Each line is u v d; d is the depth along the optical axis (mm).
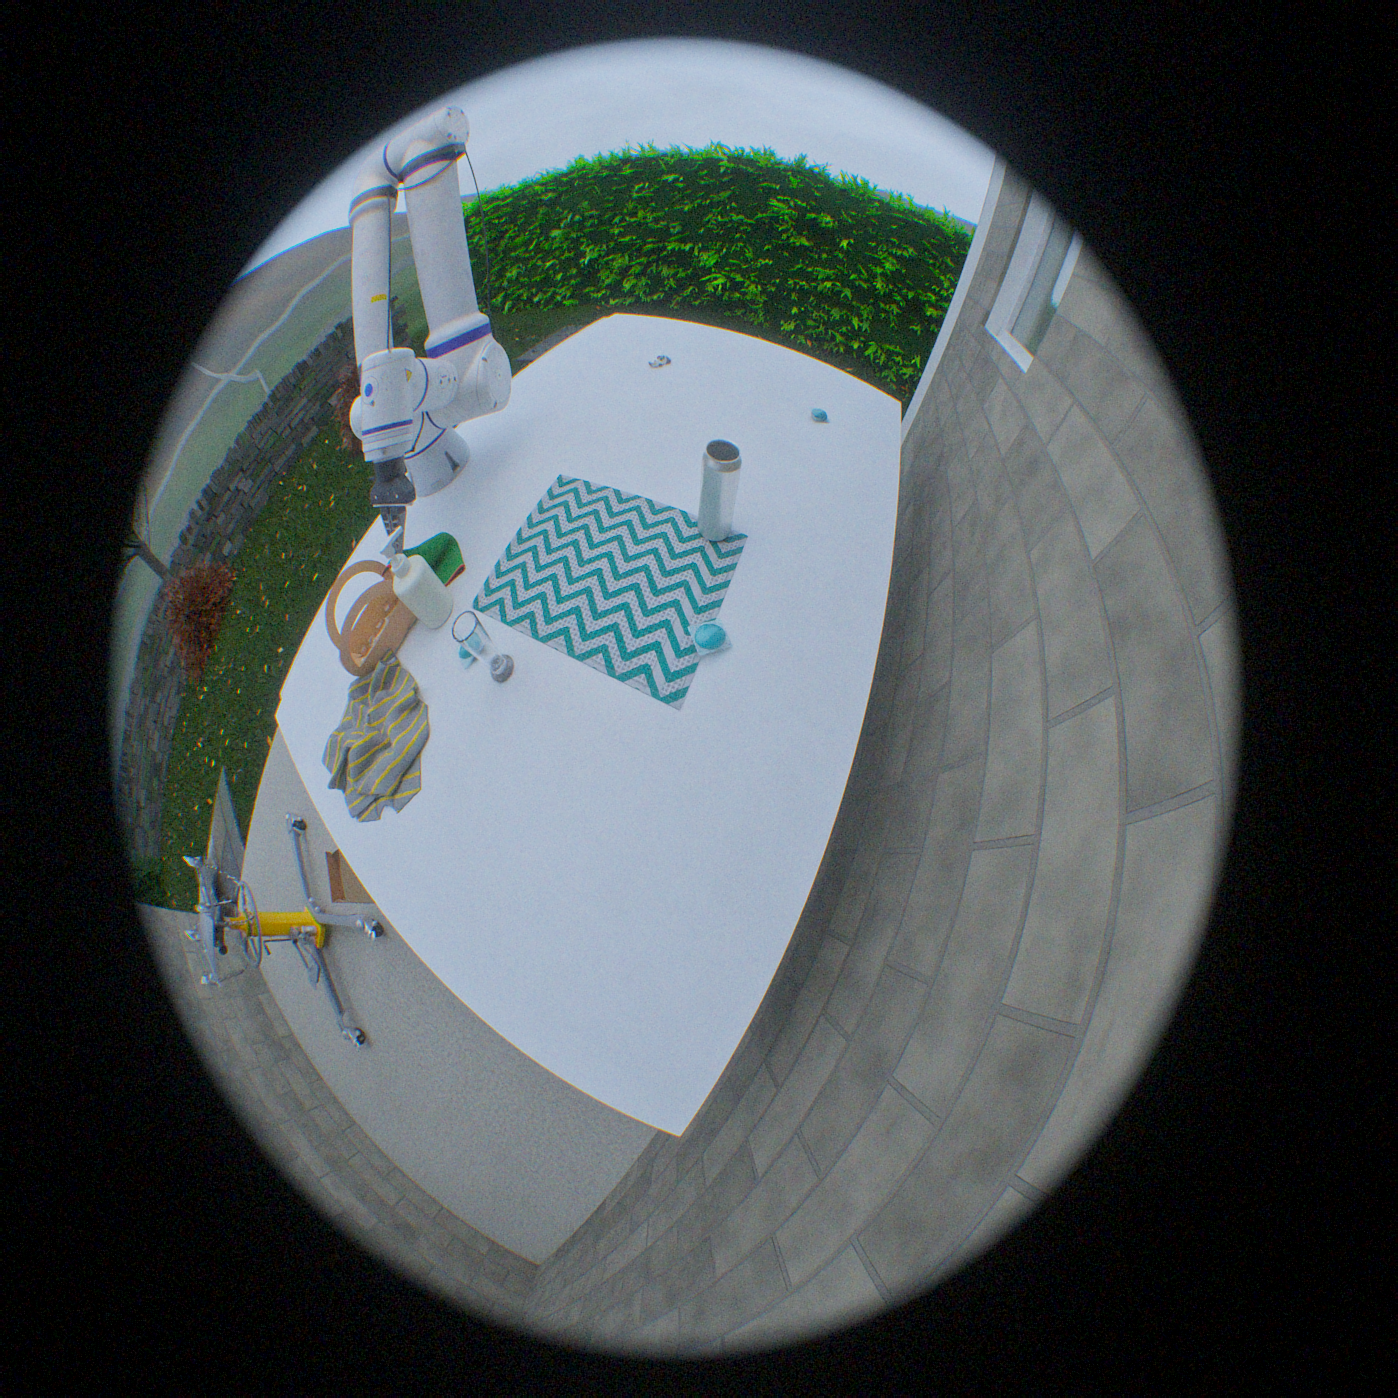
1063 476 274
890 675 958
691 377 845
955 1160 96
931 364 1146
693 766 507
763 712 532
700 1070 367
